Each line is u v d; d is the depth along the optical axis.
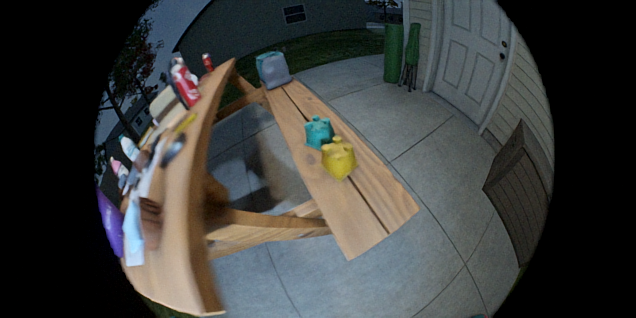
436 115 1.174
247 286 0.546
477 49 0.539
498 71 0.436
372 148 1.036
